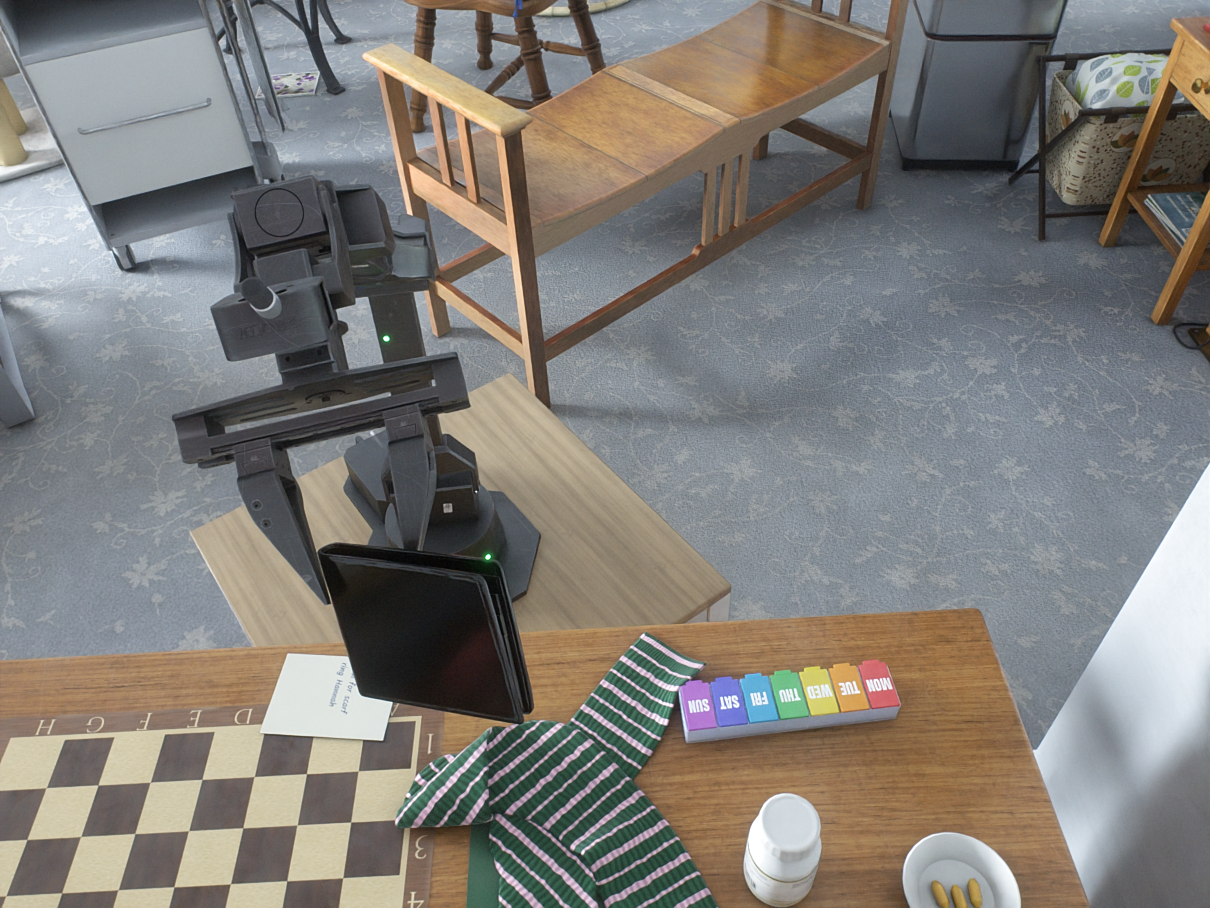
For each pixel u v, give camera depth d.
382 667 0.530
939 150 2.770
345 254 0.543
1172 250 2.249
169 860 0.778
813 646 0.893
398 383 0.547
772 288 2.471
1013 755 0.813
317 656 0.903
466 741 0.840
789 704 0.825
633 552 1.161
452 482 1.061
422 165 2.032
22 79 3.489
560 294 2.487
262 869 0.770
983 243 2.571
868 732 0.832
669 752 0.826
